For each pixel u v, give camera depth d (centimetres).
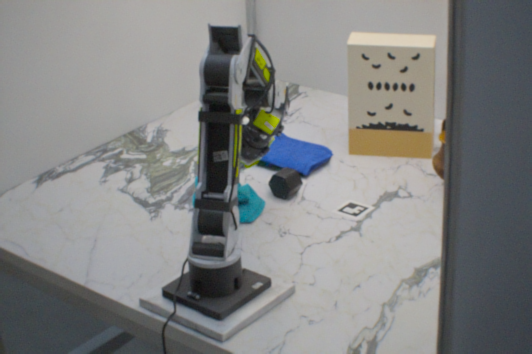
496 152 139.3
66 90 242.1
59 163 246.2
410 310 184.6
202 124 183.4
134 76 258.5
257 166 240.7
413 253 202.4
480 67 129.4
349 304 187.5
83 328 312.3
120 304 191.7
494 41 130.8
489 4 127.3
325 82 279.5
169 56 266.4
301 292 191.9
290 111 269.1
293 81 286.5
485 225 142.3
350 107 238.7
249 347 177.0
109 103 254.2
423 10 251.1
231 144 182.3
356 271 197.5
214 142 186.4
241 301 184.7
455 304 141.2
